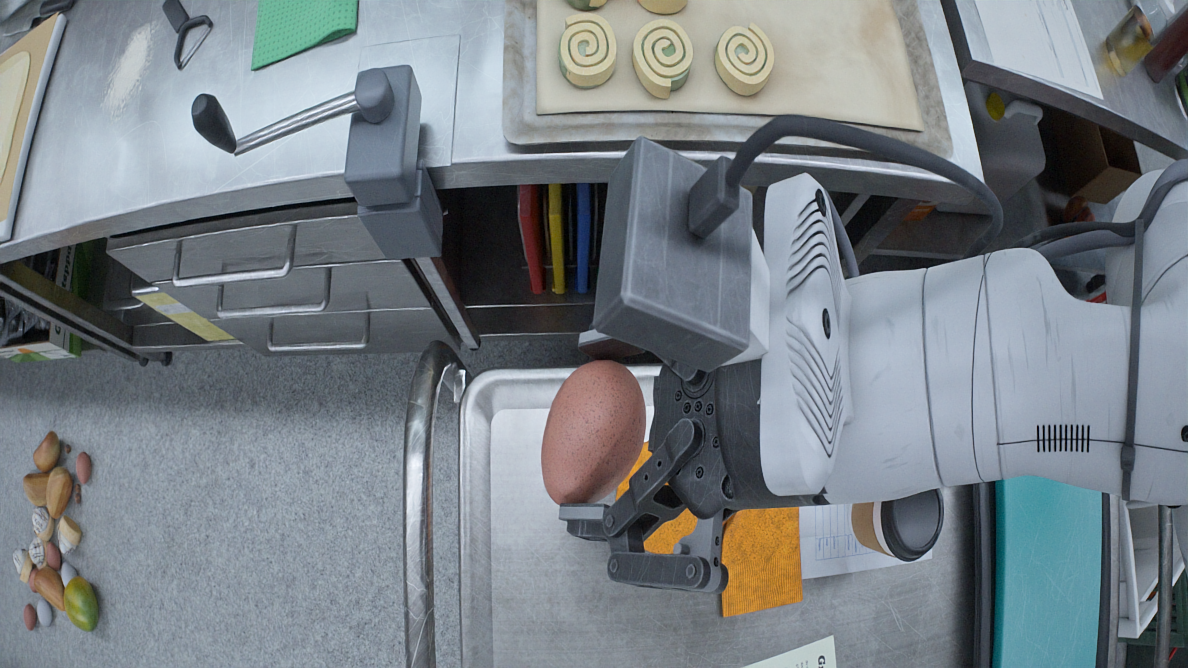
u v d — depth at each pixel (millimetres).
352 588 1322
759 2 614
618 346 350
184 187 572
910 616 525
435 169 586
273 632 1293
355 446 1379
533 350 1428
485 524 532
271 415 1385
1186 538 142
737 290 168
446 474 1375
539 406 553
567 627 522
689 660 518
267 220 688
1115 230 149
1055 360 148
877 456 202
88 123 590
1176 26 556
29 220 565
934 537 432
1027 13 652
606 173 610
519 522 537
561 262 1086
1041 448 160
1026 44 640
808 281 189
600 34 575
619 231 166
